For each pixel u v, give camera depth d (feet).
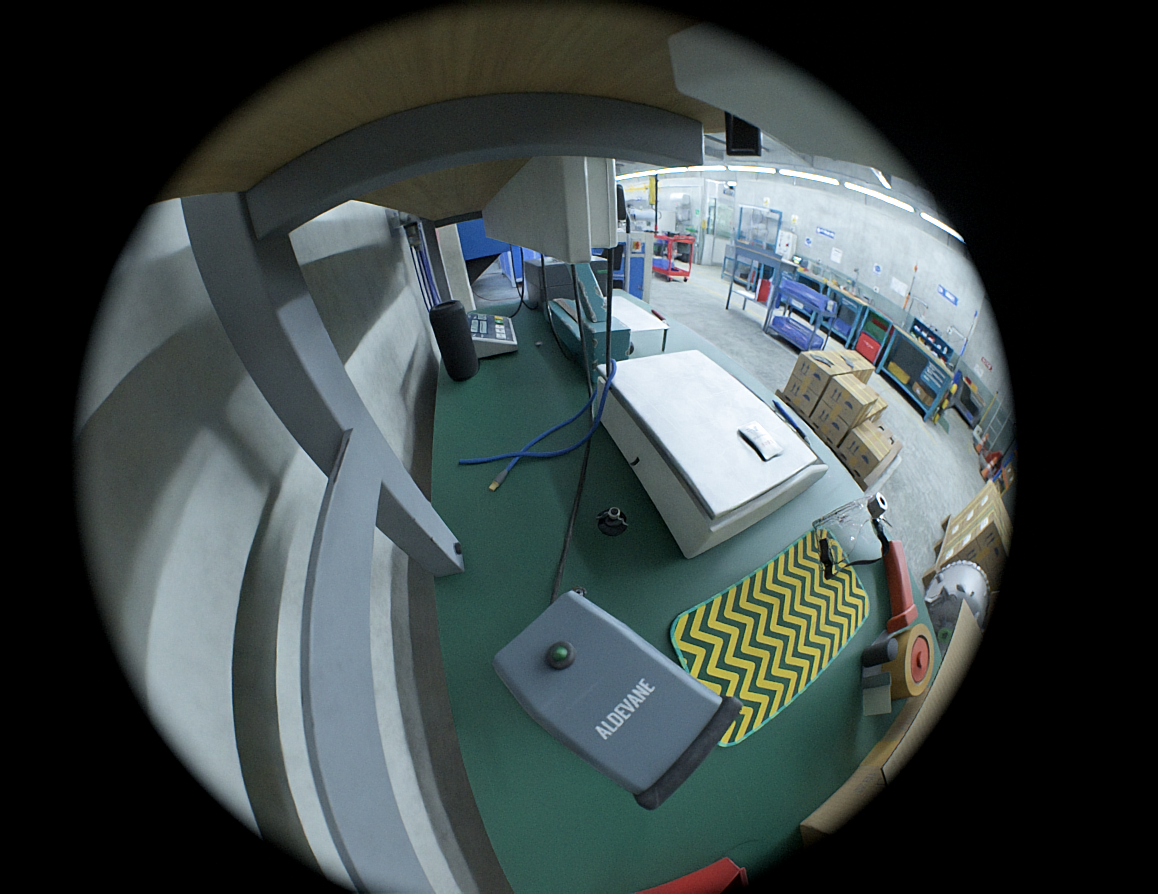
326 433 0.450
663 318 2.496
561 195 0.444
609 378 1.202
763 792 0.274
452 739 0.920
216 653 0.201
